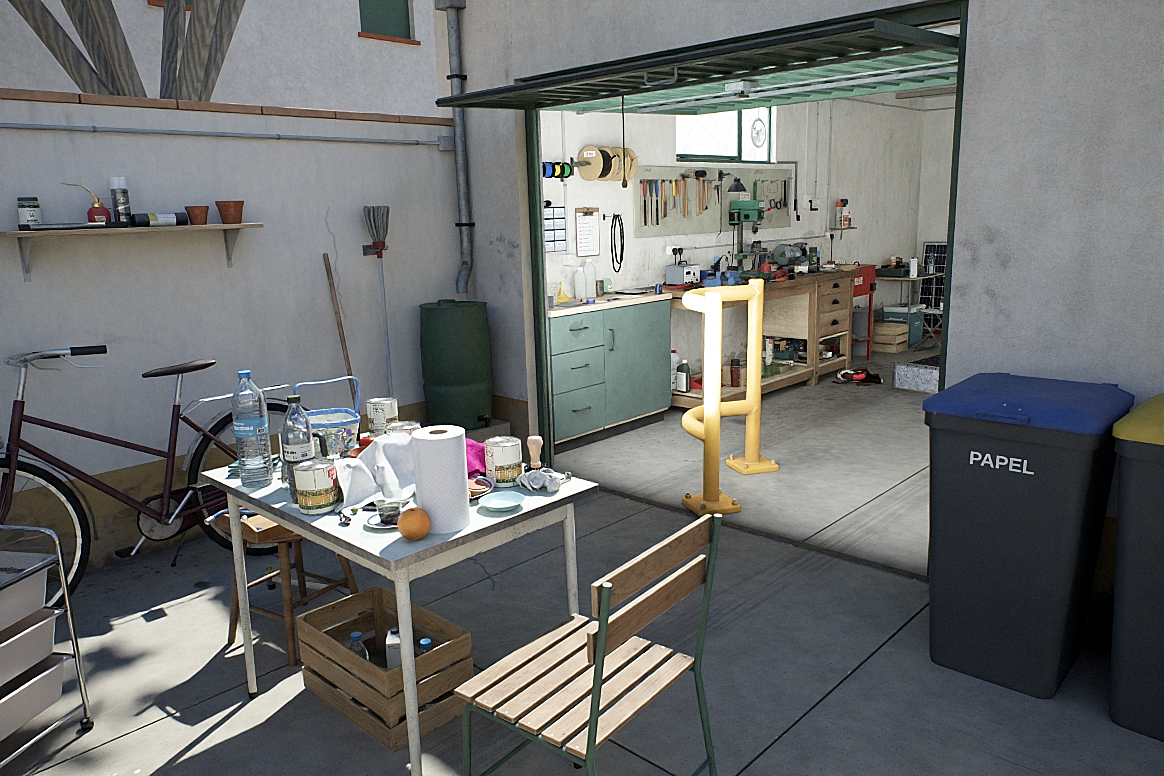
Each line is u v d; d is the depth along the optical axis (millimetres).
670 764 2262
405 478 2275
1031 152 2761
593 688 1579
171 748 2397
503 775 2238
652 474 4709
